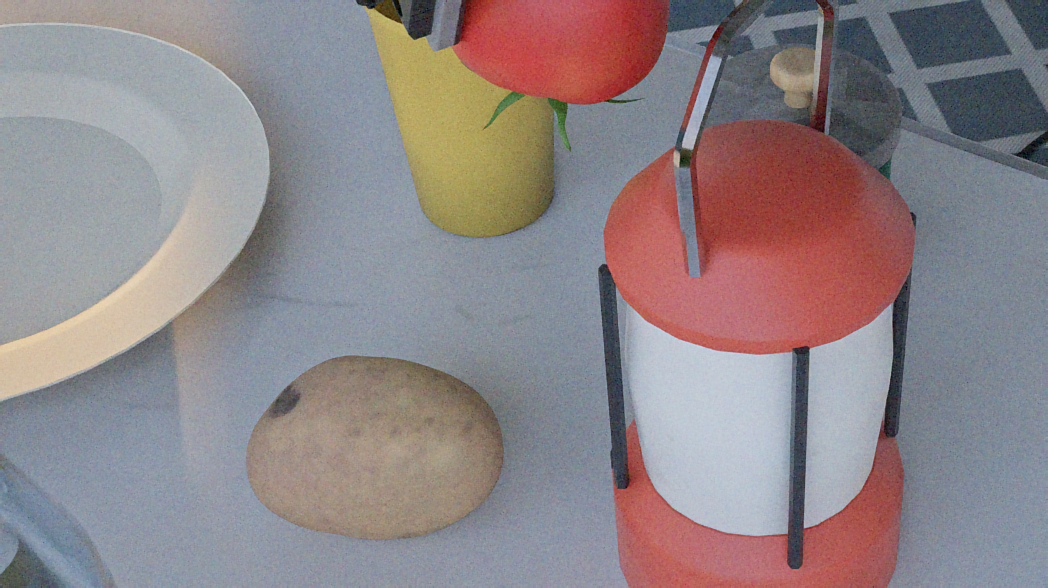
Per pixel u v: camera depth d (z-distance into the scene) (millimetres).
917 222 792
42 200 803
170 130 821
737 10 492
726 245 527
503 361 737
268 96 859
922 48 2066
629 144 831
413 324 753
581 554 669
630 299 543
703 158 549
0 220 794
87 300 759
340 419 639
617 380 587
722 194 536
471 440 646
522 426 713
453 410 646
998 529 675
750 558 602
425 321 754
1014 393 721
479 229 783
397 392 646
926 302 757
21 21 903
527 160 765
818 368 550
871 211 542
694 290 530
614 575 662
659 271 535
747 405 555
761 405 554
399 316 756
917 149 825
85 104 842
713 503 593
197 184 792
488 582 661
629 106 850
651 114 845
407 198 807
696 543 605
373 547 673
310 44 886
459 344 744
